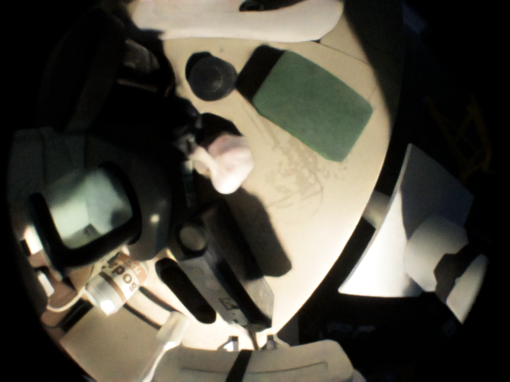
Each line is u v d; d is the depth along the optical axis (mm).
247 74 139
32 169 75
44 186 98
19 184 58
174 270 141
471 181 656
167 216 184
